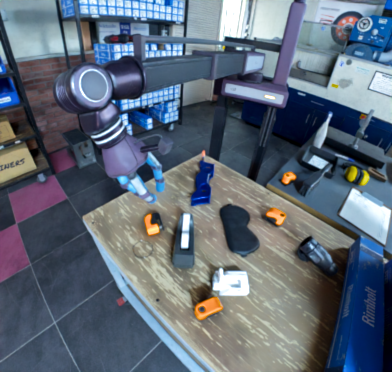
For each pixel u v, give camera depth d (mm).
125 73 290
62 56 1890
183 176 871
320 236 660
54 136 2263
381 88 1901
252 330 417
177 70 406
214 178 879
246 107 3363
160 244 596
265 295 489
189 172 898
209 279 519
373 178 1000
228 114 3831
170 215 692
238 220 683
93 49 2167
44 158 1898
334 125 2497
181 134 2940
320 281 522
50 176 1947
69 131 2180
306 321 433
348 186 909
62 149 2388
